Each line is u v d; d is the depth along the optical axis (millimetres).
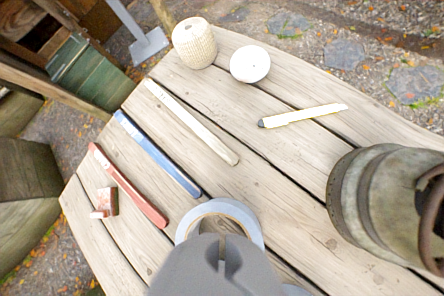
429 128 801
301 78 223
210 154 225
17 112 1784
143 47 1580
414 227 94
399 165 110
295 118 202
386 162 118
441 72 861
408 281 136
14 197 953
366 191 122
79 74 906
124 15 1164
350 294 143
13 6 773
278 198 191
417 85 871
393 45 982
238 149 218
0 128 1764
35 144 1450
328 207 172
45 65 916
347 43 1066
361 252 152
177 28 212
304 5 1264
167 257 74
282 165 200
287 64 234
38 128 1805
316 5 1238
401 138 170
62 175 1429
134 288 199
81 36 925
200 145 232
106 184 255
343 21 1134
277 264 171
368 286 142
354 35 1077
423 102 840
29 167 1200
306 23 1198
